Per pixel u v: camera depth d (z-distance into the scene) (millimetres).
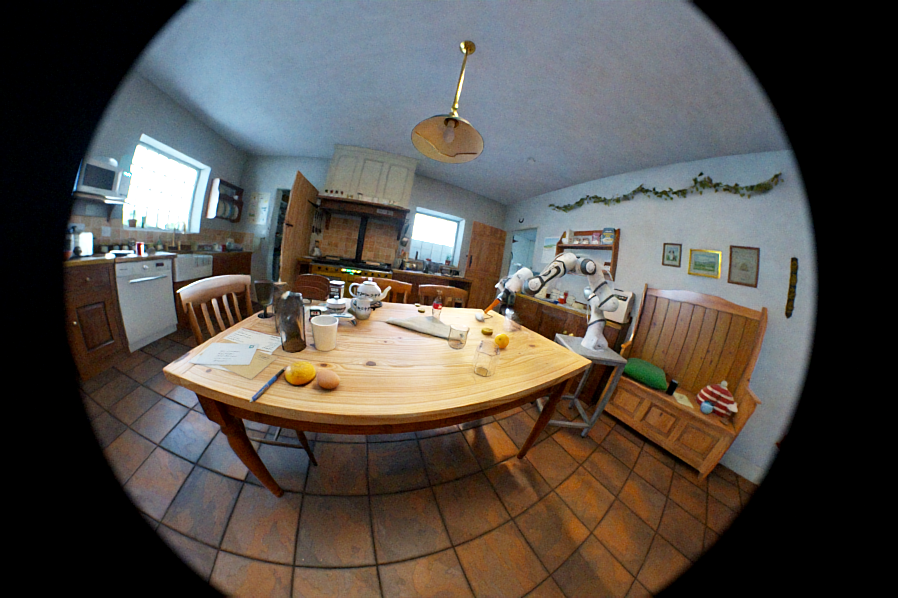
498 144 1586
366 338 593
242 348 296
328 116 1224
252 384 220
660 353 805
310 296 852
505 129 1318
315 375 333
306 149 1804
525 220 2850
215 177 1098
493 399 380
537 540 226
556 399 632
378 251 2719
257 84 520
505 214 3406
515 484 538
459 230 3323
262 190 1834
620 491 299
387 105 1165
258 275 2052
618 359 719
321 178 2183
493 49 530
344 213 2319
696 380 432
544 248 2421
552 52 424
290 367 290
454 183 2866
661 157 675
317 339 427
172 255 561
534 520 324
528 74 652
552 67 529
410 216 2796
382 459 644
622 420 765
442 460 700
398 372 439
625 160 1002
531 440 674
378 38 477
